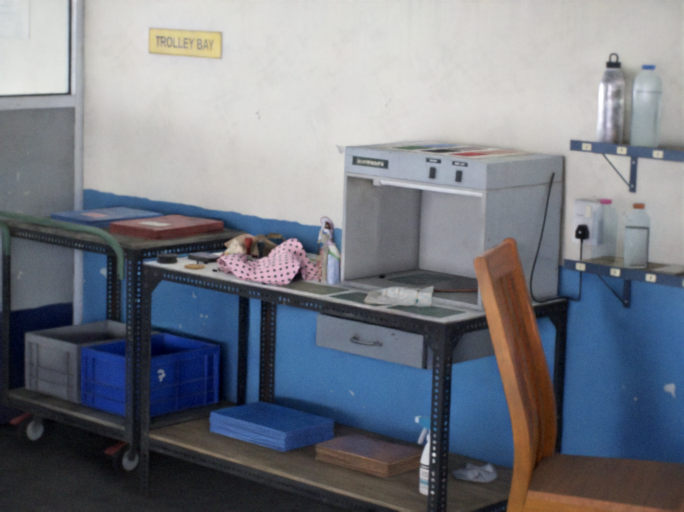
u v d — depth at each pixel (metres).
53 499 5.919
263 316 6.333
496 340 4.544
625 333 5.324
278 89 6.216
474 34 5.603
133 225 6.200
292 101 6.175
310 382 6.248
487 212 5.131
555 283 5.430
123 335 6.762
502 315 4.557
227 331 6.514
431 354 5.107
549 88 5.427
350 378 6.115
